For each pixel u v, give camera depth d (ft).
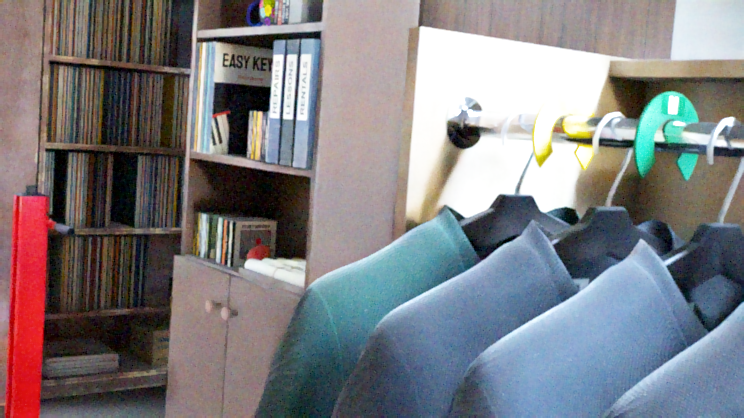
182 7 14.611
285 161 7.505
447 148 3.016
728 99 3.290
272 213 9.409
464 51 3.011
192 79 8.929
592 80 3.384
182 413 8.916
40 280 7.690
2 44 12.075
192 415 8.751
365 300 2.470
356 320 2.443
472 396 1.875
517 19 11.372
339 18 7.217
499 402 1.846
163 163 13.724
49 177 12.782
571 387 1.921
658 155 3.518
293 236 9.099
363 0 7.328
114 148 13.126
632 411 1.616
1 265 12.391
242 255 8.589
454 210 2.774
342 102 7.324
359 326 2.445
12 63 12.175
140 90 13.396
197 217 9.028
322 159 7.276
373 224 7.642
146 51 13.384
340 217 7.440
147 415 12.627
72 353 13.444
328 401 2.405
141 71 14.153
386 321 2.172
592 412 1.951
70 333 14.381
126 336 14.926
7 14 12.068
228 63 8.676
